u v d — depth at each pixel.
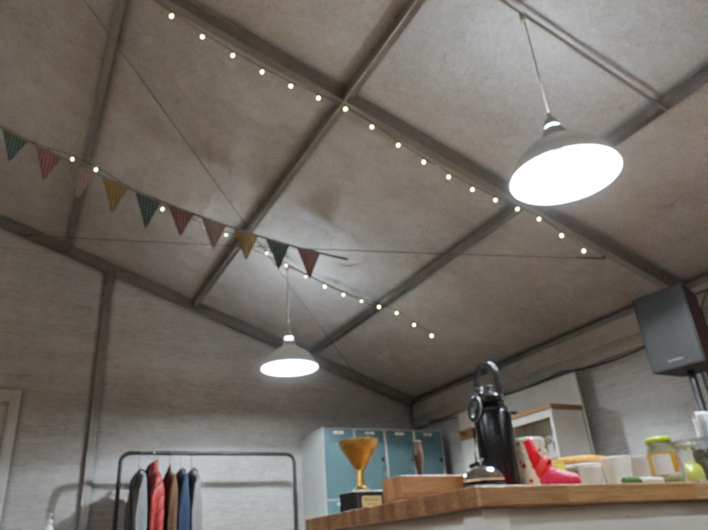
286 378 5.843
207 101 3.560
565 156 2.253
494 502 1.099
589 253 3.859
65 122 4.030
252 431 5.487
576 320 4.497
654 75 2.767
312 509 5.149
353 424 5.953
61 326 5.142
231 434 5.392
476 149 3.379
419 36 2.891
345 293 4.808
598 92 2.900
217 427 5.360
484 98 3.085
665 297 2.967
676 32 2.578
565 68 2.834
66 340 5.114
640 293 4.066
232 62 3.287
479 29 2.785
